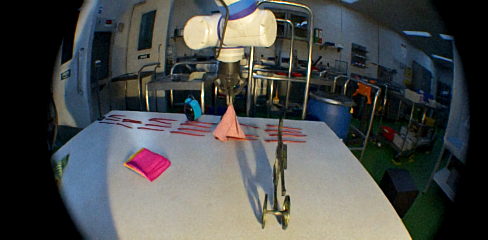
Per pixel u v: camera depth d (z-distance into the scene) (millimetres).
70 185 222
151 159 494
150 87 988
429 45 2583
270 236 314
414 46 3400
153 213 315
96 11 464
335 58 3658
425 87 3325
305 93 1042
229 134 747
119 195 323
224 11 333
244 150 661
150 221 288
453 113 789
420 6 1177
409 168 1632
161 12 1751
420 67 3191
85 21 441
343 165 586
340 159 627
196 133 761
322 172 548
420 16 1507
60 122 613
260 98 3284
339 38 3490
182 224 312
